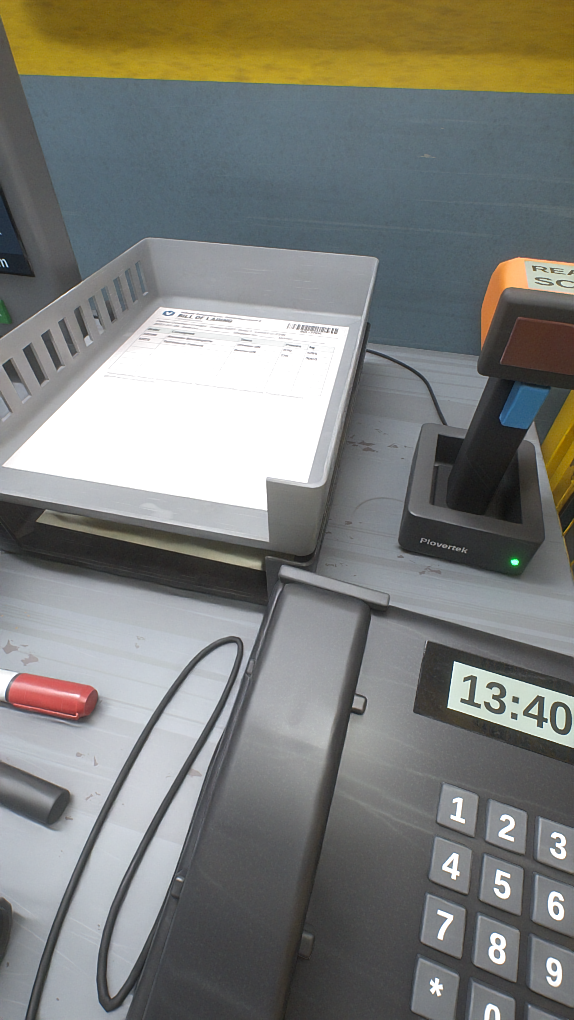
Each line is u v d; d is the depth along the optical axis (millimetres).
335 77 426
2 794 228
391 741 207
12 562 345
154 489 303
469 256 506
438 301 547
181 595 326
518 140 428
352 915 180
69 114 496
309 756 173
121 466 319
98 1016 186
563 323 207
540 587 335
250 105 455
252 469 318
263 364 420
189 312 496
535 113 413
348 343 452
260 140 474
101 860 221
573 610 322
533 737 203
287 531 252
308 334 463
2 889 214
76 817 233
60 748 256
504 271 238
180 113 473
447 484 385
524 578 341
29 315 419
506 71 398
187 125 479
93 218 570
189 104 466
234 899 156
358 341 325
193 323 477
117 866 220
